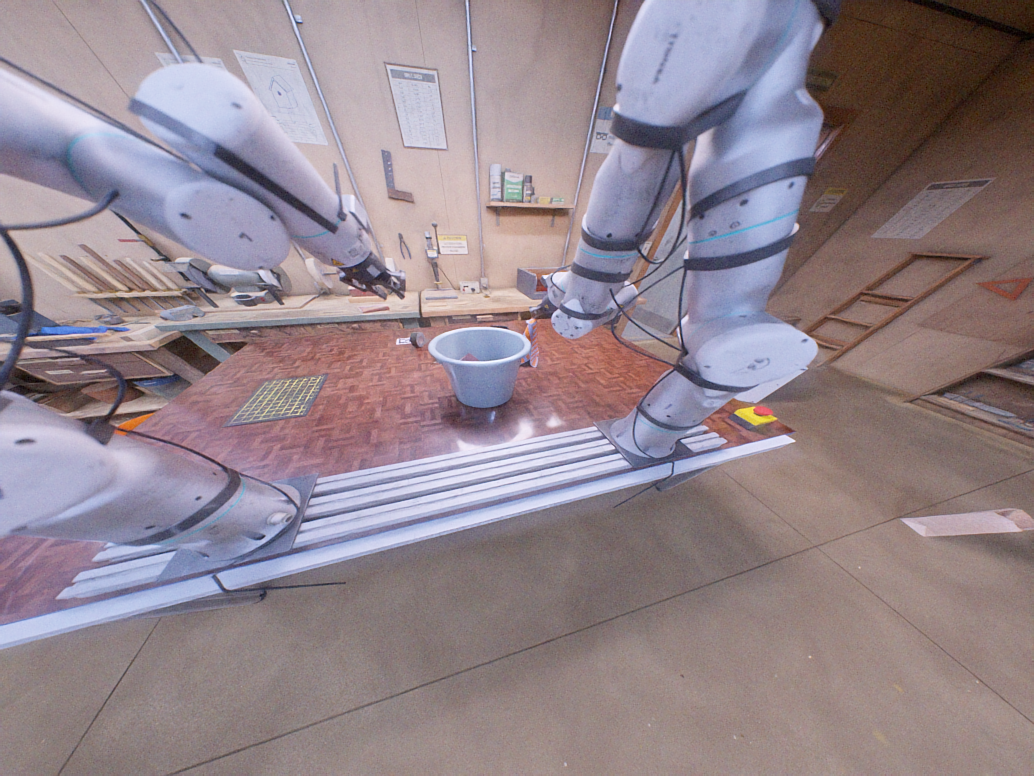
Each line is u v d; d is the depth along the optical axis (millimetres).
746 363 330
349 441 654
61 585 389
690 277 361
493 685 719
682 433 510
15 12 796
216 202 222
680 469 597
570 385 901
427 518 486
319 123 1108
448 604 871
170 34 879
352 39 964
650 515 1151
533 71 1126
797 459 1446
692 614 858
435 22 975
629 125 234
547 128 1286
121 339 1254
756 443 674
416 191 1371
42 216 1145
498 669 745
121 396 264
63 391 1645
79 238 1227
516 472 564
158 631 803
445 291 1711
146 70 922
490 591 903
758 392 1815
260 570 412
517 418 742
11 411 194
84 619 358
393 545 469
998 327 1669
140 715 667
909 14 1248
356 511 463
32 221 1150
